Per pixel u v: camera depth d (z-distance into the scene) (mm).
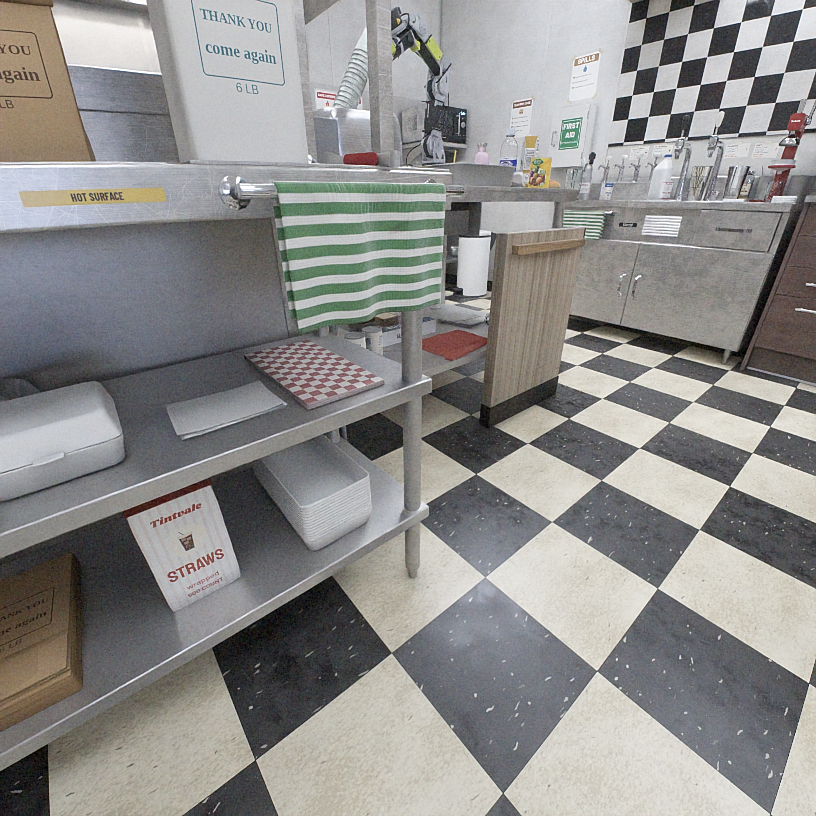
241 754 667
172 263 770
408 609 917
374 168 489
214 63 438
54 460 434
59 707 523
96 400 492
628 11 2453
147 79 643
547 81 2997
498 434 1598
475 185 1262
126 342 769
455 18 3411
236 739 687
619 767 641
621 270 2469
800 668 766
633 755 655
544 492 1278
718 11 2127
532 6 2892
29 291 649
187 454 520
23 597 634
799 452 1445
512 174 1341
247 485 959
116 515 877
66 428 446
